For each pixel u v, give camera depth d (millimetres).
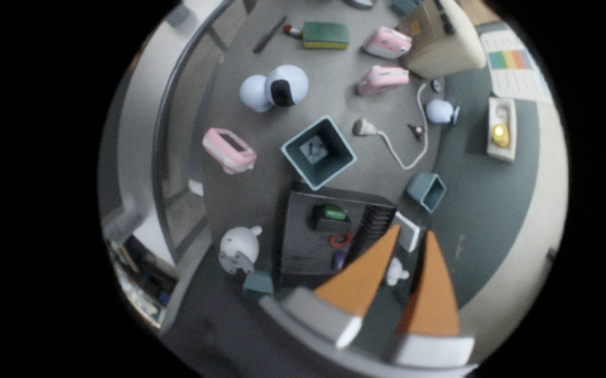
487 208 199
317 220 269
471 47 72
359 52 235
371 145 315
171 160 737
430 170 394
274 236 324
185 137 745
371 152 321
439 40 115
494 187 185
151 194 177
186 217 931
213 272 330
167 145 676
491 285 110
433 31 110
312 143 277
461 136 290
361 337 243
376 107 290
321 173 252
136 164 124
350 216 357
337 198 257
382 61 253
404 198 395
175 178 798
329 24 170
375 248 55
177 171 792
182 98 607
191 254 1042
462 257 234
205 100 560
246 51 174
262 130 247
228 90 197
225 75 181
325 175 233
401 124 318
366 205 357
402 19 162
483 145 218
